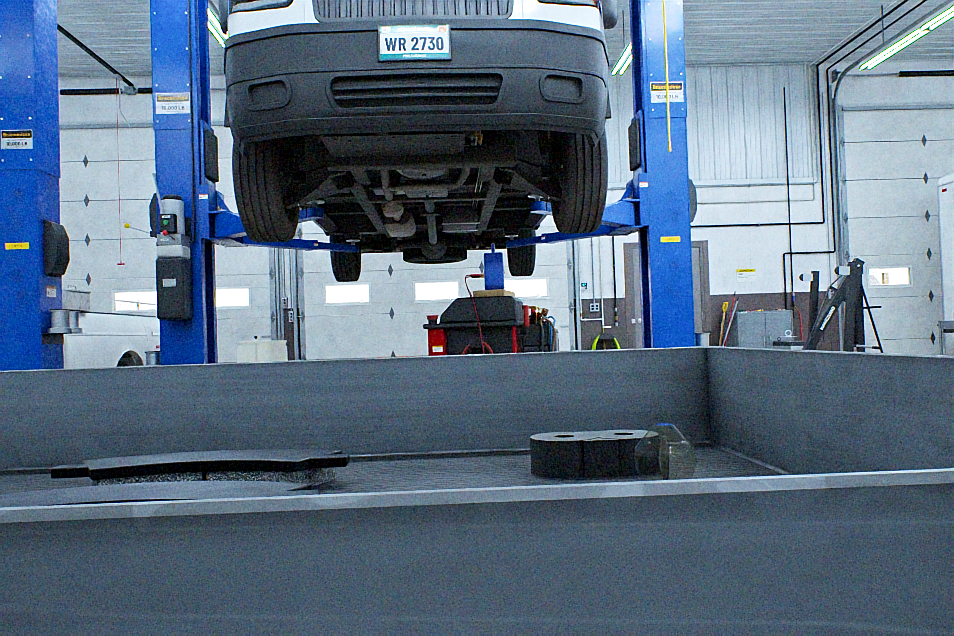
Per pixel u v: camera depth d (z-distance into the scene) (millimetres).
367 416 554
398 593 68
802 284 11052
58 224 5114
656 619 69
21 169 4957
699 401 563
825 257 11072
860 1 9043
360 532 68
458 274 10821
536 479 442
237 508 68
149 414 548
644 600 69
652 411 561
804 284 11053
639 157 5855
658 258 5799
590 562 68
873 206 11057
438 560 68
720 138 11049
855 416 360
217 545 67
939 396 298
